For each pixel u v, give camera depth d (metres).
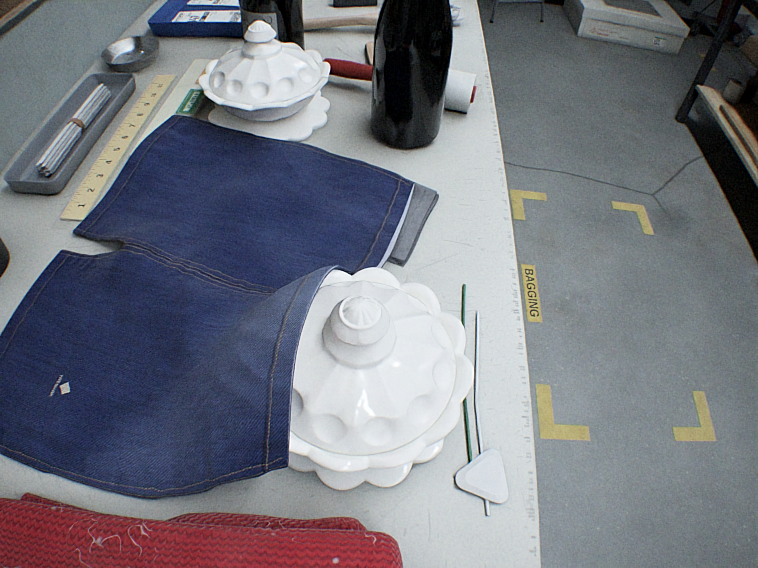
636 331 1.526
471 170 0.571
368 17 0.762
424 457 0.354
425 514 0.334
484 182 0.558
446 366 0.336
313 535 0.275
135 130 0.598
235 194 0.515
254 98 0.540
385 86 0.529
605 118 2.306
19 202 0.517
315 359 0.313
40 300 0.430
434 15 0.464
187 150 0.556
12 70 0.556
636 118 2.331
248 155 0.561
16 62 0.560
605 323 1.543
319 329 0.326
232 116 0.606
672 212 1.898
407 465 0.350
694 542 1.103
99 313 0.422
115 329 0.412
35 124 0.622
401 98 0.530
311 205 0.512
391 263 0.478
